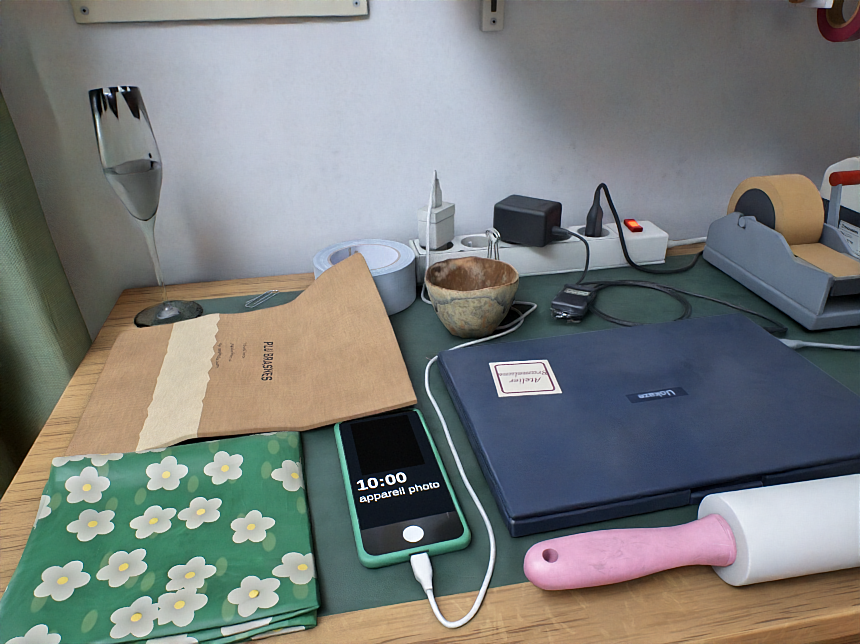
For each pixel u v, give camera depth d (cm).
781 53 80.0
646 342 58.4
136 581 37.7
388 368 56.0
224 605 35.7
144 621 34.9
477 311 60.3
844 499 36.7
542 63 75.3
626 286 74.4
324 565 39.6
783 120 84.3
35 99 67.7
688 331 60.1
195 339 63.4
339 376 56.4
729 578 37.1
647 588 37.6
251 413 52.0
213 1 65.9
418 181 79.3
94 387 57.1
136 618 35.1
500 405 50.2
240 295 74.4
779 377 52.9
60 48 65.9
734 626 35.3
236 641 34.6
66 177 71.8
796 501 36.6
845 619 36.3
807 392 50.9
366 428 50.3
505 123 77.9
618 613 36.2
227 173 74.8
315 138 74.7
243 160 74.4
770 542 35.2
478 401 50.8
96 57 66.9
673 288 73.1
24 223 55.1
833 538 35.6
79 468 45.0
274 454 46.5
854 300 65.3
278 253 80.5
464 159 79.1
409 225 81.8
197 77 69.5
